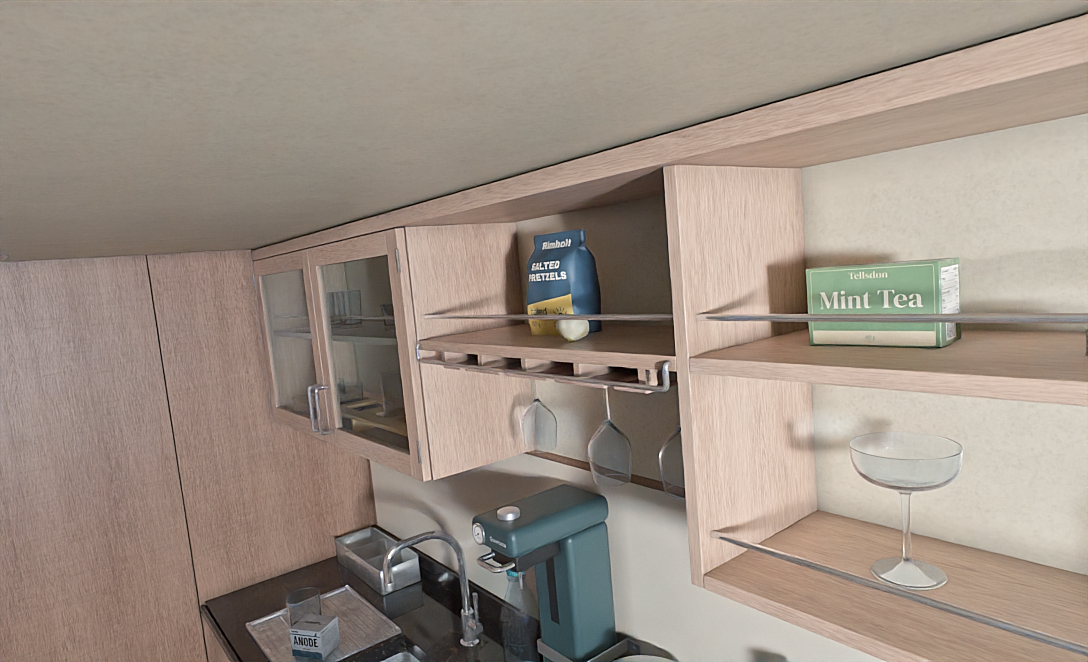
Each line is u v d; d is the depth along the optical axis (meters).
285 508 2.027
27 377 1.631
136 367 1.774
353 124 0.547
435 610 1.718
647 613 1.215
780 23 0.396
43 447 1.654
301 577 1.988
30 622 1.646
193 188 0.789
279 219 1.216
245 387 1.947
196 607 1.880
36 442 1.645
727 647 1.076
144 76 0.385
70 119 0.458
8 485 1.613
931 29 0.436
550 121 0.605
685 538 1.116
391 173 0.814
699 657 1.128
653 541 1.177
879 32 0.432
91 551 1.722
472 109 0.534
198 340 1.866
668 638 1.181
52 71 0.364
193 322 1.857
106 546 1.742
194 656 1.880
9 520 1.616
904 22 0.417
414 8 0.324
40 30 0.310
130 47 0.340
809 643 0.954
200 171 0.688
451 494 1.750
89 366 1.709
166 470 1.824
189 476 1.860
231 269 1.915
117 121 0.474
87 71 0.369
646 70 0.469
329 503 2.113
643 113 0.608
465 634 1.540
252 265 1.951
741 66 0.482
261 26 0.329
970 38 0.466
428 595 1.803
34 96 0.403
